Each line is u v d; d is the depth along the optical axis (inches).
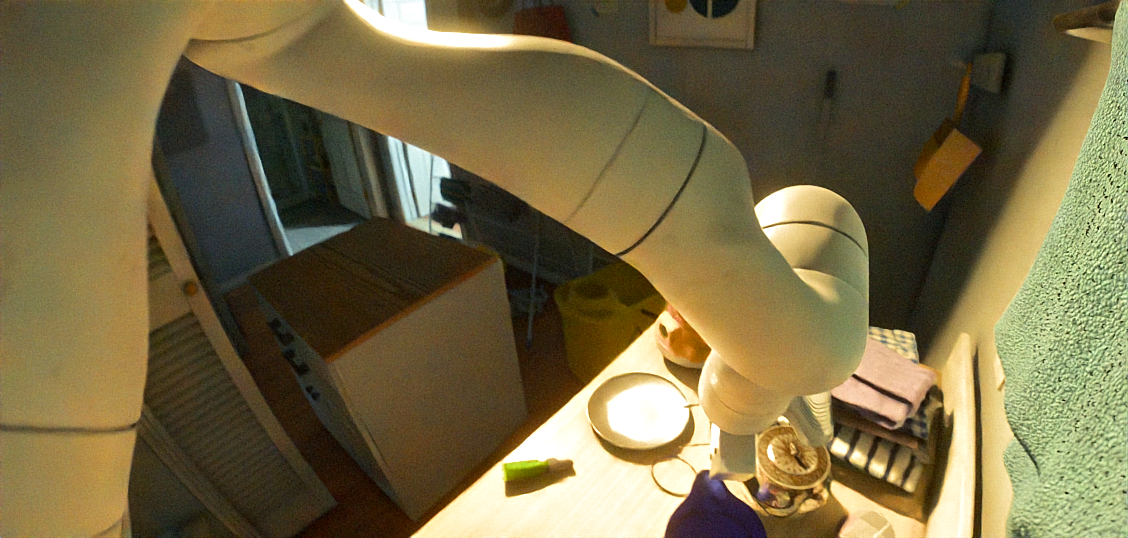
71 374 2.62
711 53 57.29
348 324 41.74
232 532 35.60
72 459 2.54
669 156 5.71
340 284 49.27
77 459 2.60
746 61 54.48
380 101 6.31
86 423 2.74
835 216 6.99
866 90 45.44
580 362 72.58
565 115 5.48
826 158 53.04
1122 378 3.77
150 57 3.12
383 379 43.38
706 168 5.84
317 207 175.79
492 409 60.56
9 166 2.11
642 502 19.31
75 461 2.57
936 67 38.33
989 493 13.04
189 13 3.41
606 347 67.14
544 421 68.43
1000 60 24.01
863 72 44.69
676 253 6.27
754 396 9.72
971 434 15.65
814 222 7.00
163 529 29.19
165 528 29.35
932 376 18.35
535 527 18.50
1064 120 14.23
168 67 3.41
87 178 2.72
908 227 48.69
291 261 56.28
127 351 3.38
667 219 5.98
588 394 26.02
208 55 5.56
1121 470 3.34
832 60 46.65
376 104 6.34
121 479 3.30
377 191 146.00
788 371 6.59
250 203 112.59
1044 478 4.98
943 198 43.96
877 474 17.01
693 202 5.87
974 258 27.72
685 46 59.37
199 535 30.25
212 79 92.49
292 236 148.14
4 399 1.99
